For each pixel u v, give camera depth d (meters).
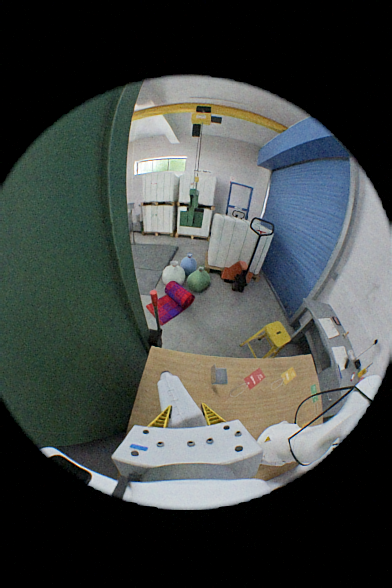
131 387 0.508
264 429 0.196
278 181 1.704
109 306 0.334
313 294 1.104
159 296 1.814
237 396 0.308
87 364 0.229
